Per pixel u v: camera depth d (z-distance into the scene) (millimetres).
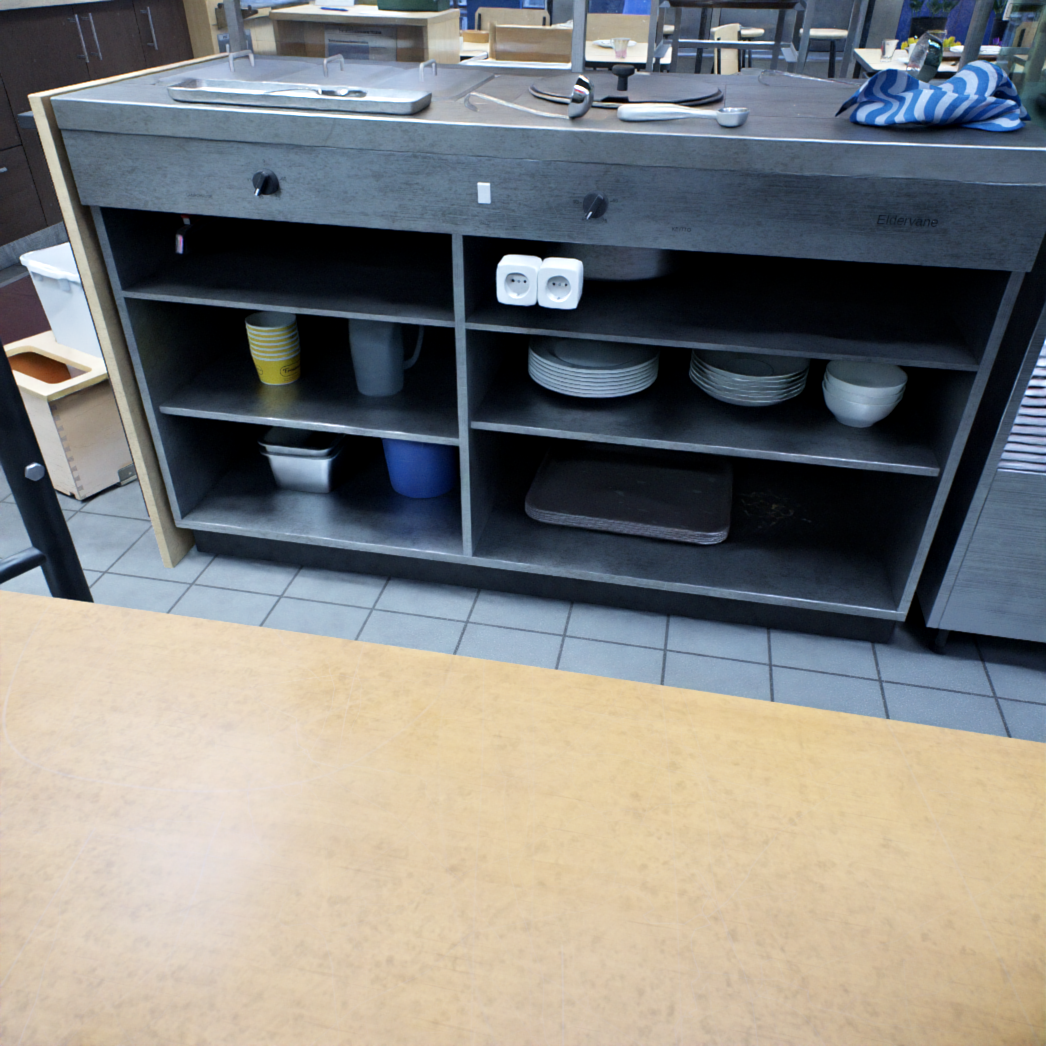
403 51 3261
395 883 294
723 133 1214
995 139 1187
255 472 1989
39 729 348
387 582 1851
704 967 272
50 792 323
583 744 345
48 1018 257
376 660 383
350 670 378
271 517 1836
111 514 2052
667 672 1636
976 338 1362
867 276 1677
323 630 1721
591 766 336
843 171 1198
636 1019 258
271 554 1896
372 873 297
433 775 331
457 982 267
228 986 265
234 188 1382
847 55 3131
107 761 335
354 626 1732
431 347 1961
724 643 1706
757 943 278
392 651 388
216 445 1925
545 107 1377
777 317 1491
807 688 1607
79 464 2041
